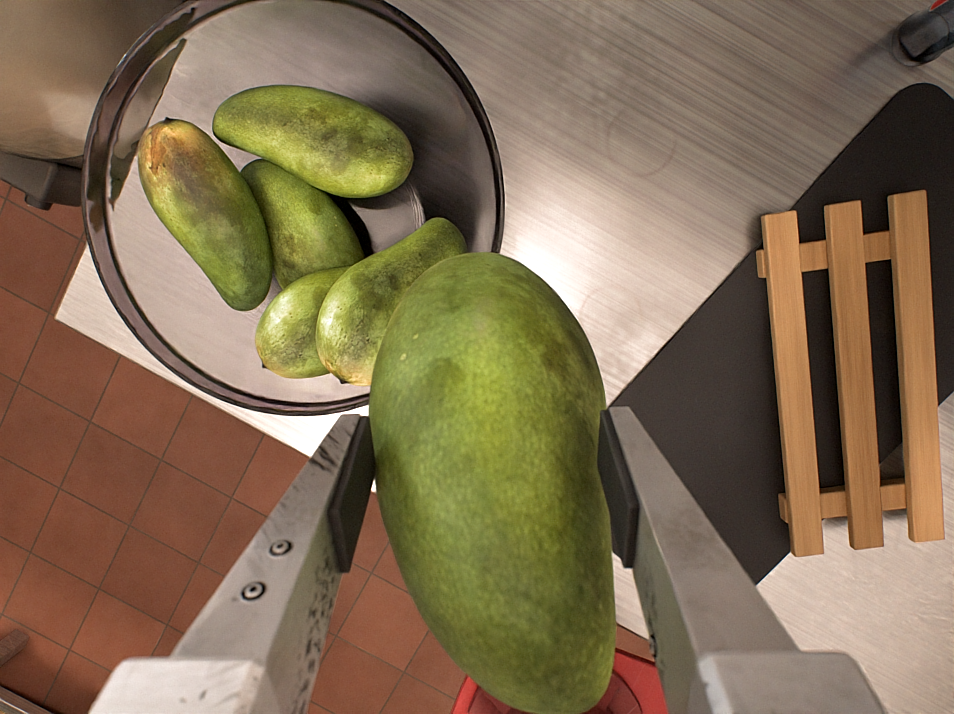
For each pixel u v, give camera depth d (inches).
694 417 21.25
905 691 22.49
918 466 20.18
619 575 22.38
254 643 3.21
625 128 20.19
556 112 20.22
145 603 61.60
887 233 19.57
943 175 19.76
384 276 15.20
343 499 4.42
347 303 14.76
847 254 19.34
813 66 19.65
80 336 57.99
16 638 61.78
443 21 19.98
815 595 22.14
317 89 17.52
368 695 61.88
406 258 15.71
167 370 22.09
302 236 17.86
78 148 29.24
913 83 19.58
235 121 16.93
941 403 20.96
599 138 20.27
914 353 19.68
